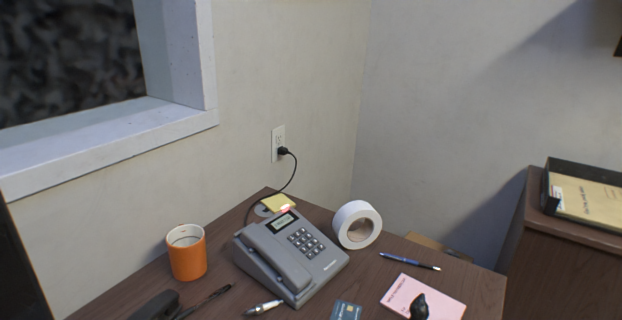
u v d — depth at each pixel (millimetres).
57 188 589
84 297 687
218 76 837
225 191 975
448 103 1445
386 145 1665
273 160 1135
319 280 728
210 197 927
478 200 1517
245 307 684
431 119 1506
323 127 1395
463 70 1371
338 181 1690
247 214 963
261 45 941
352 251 846
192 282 737
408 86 1510
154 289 716
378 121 1644
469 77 1368
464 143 1466
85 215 644
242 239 746
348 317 670
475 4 1274
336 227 825
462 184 1531
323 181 1537
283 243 782
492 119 1376
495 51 1291
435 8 1349
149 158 731
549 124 1279
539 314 1088
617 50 1109
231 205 1015
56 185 587
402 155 1638
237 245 752
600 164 1238
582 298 1004
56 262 621
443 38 1370
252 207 1003
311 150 1359
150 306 611
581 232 954
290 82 1108
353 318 669
